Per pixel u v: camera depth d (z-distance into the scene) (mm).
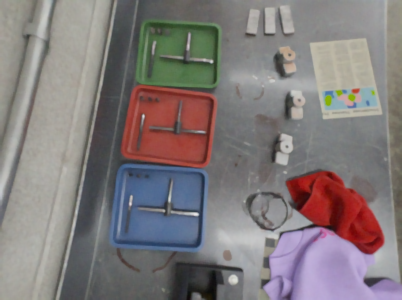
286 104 510
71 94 337
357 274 389
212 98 484
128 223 450
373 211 475
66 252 349
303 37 542
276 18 548
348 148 497
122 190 458
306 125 503
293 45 537
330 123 506
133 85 505
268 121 501
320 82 522
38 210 293
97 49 401
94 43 389
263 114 504
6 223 248
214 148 487
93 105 406
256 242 456
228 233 457
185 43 524
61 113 318
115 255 442
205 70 514
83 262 400
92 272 435
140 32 505
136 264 440
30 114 241
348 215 409
